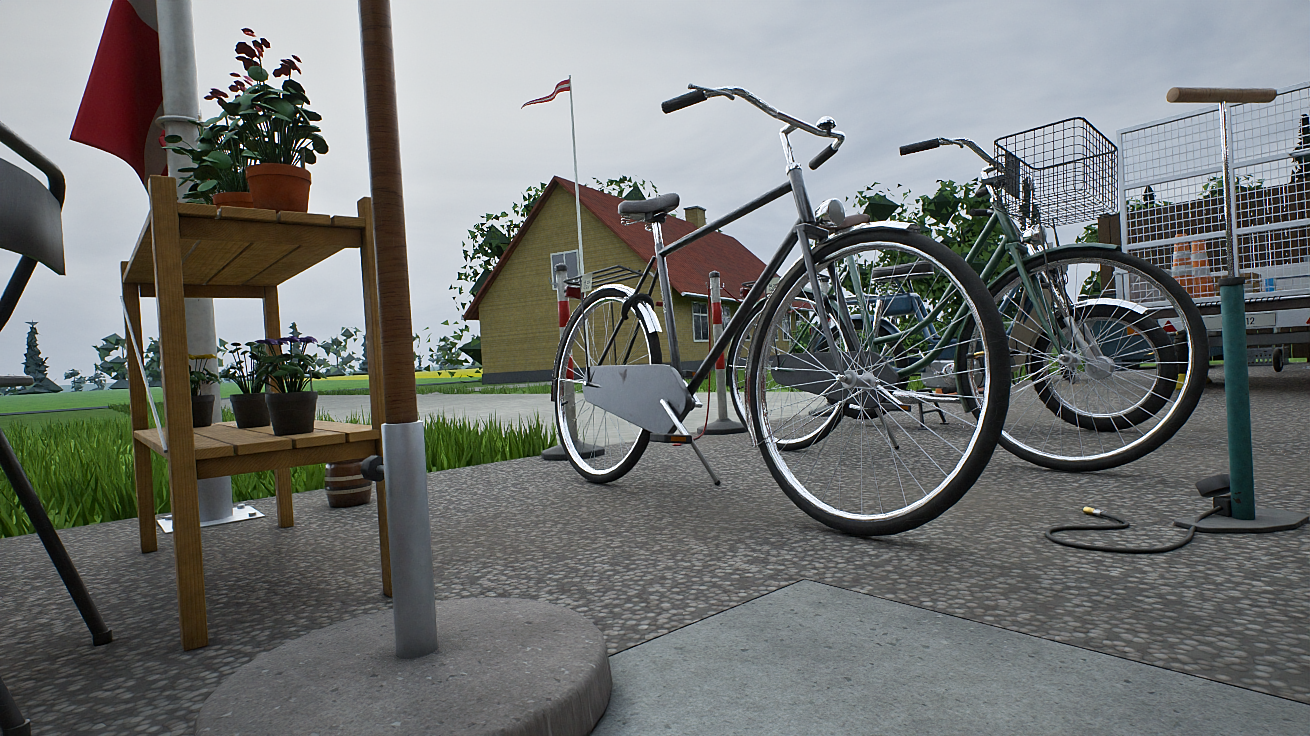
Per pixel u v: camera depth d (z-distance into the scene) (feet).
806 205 5.727
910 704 2.650
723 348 6.454
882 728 2.495
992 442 4.289
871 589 3.937
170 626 4.045
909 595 3.806
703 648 3.278
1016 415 12.404
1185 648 2.972
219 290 6.330
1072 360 6.930
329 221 4.159
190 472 3.673
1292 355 22.973
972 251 7.883
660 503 6.671
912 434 10.660
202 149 4.744
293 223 4.081
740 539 5.183
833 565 4.419
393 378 2.776
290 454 4.040
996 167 7.778
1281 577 3.730
